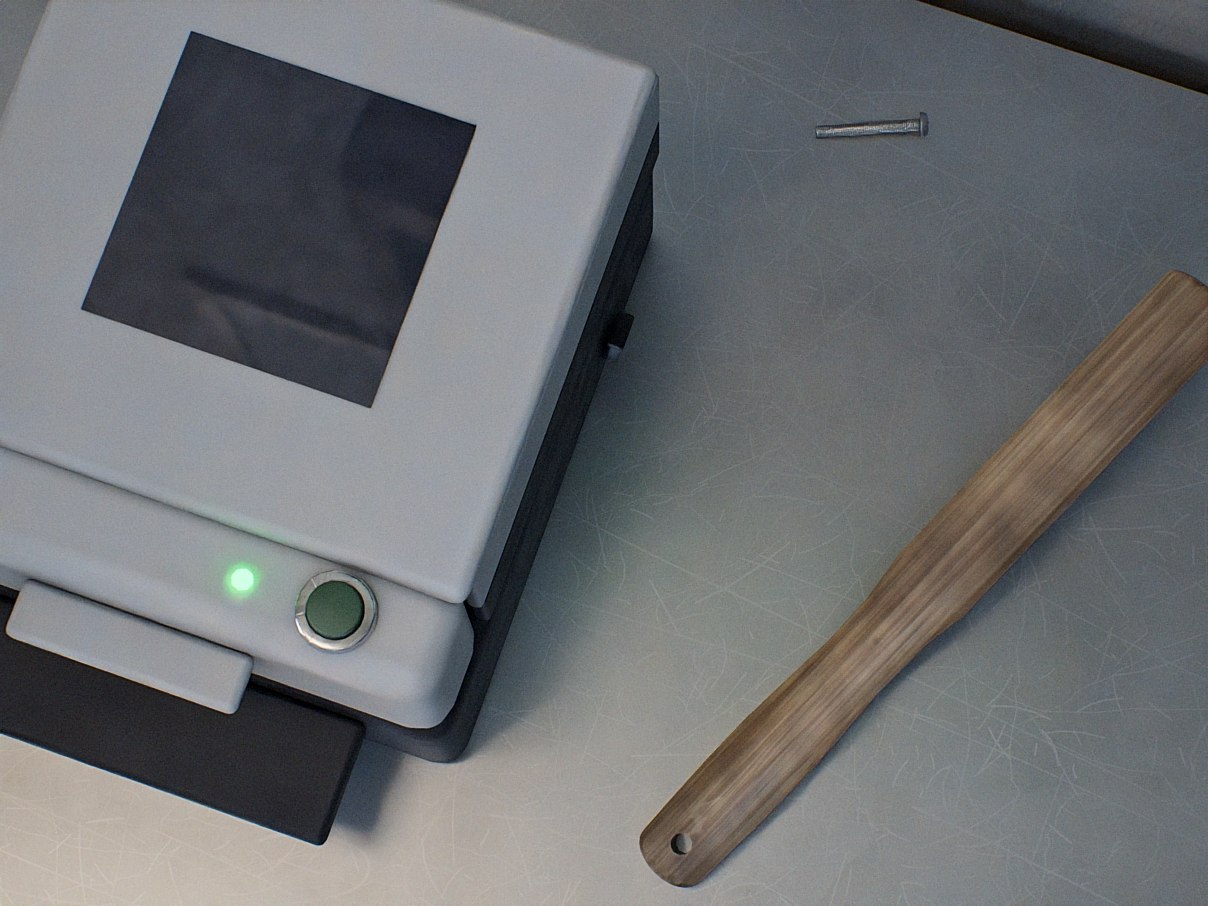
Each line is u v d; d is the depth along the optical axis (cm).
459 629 102.7
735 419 120.5
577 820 117.4
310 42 105.4
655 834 115.6
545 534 119.7
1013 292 121.4
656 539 119.5
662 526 119.7
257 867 117.2
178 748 110.9
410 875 117.0
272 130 104.7
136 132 104.8
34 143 104.8
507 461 102.4
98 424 102.8
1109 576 119.0
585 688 118.4
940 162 122.5
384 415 102.7
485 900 116.8
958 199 122.2
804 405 120.6
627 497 119.9
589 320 109.5
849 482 119.9
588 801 117.5
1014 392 120.5
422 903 116.8
